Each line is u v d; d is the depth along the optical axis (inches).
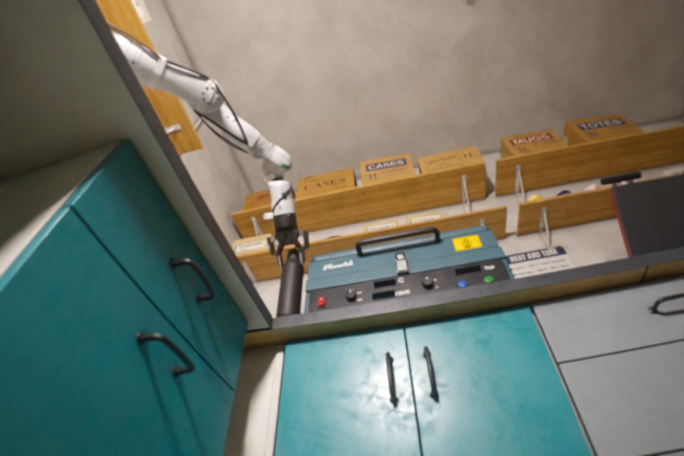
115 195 20.16
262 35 75.31
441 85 82.35
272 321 36.55
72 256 16.51
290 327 35.62
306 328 35.71
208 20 72.99
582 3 69.34
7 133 21.86
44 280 14.79
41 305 14.42
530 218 67.32
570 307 31.48
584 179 76.76
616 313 29.78
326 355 34.50
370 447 27.32
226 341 29.85
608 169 74.89
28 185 21.18
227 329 30.43
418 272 40.84
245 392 34.39
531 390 27.26
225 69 80.03
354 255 45.46
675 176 48.29
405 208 82.67
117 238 19.77
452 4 70.84
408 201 81.39
